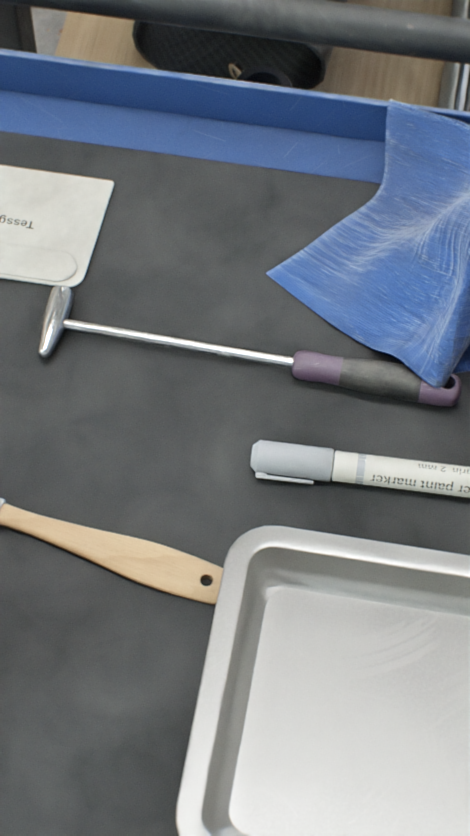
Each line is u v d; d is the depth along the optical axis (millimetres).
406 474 808
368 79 1755
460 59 939
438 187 886
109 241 893
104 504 815
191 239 894
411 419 839
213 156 925
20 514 804
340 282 873
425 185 891
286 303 874
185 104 932
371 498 816
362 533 807
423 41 935
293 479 815
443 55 939
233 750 747
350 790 739
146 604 788
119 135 932
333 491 818
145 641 779
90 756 751
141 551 795
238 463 826
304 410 841
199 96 925
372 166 922
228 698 749
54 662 773
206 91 920
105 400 844
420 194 892
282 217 902
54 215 900
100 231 897
